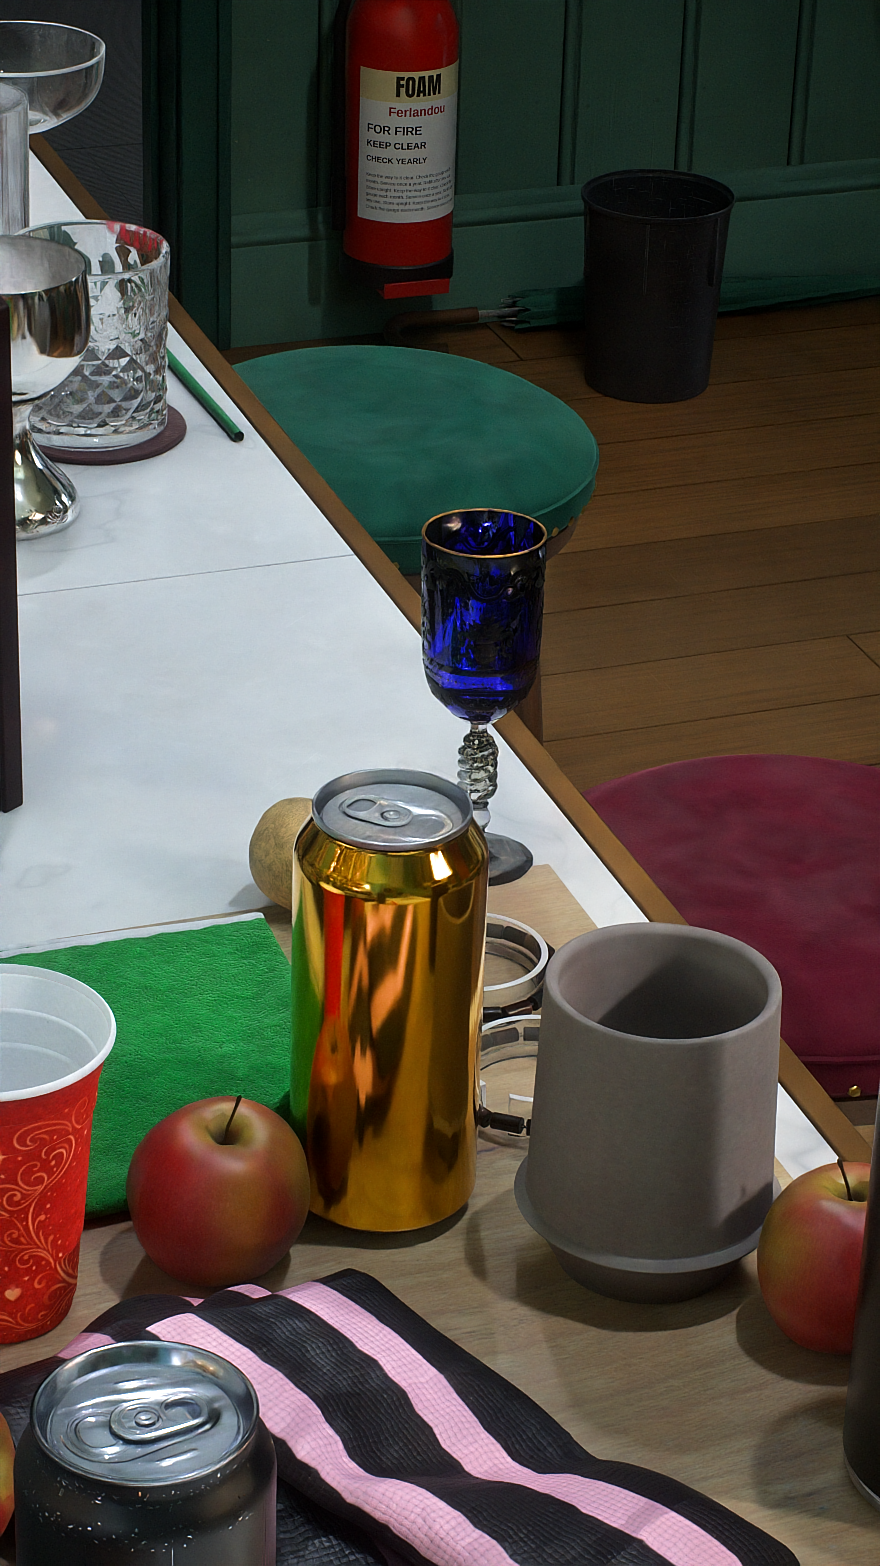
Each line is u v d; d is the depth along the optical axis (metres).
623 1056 1.177
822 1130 1.330
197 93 4.685
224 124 4.712
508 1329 1.217
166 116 4.747
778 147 5.042
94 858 1.493
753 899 2.066
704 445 4.625
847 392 4.800
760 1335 1.218
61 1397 0.917
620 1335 1.216
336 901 1.195
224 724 1.603
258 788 1.551
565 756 3.855
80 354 1.743
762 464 4.576
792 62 4.989
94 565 1.747
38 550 1.760
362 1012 1.210
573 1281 1.242
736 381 4.823
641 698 3.982
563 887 1.483
